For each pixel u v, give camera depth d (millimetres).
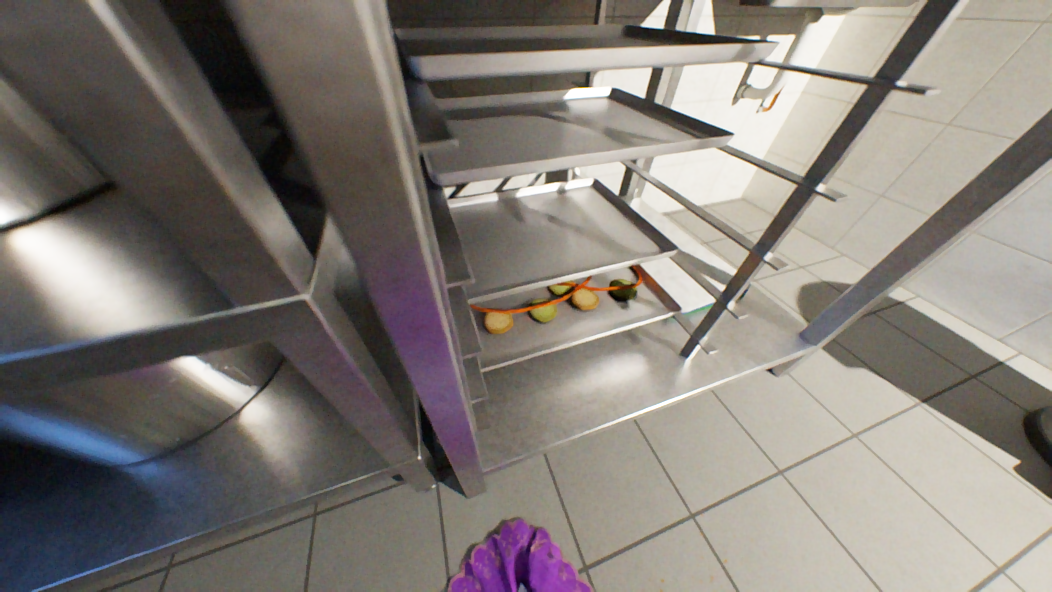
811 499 512
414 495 514
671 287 665
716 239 1066
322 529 481
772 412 620
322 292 199
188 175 124
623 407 502
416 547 465
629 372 549
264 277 163
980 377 680
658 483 528
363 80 98
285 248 167
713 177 1160
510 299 578
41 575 315
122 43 96
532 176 906
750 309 662
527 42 457
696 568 450
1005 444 577
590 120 482
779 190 1146
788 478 535
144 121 109
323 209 251
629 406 504
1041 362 704
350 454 400
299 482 377
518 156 371
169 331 164
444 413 272
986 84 696
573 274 492
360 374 246
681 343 596
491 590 428
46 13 88
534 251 536
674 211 1205
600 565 452
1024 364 705
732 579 441
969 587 436
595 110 525
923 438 585
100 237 220
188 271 194
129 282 186
